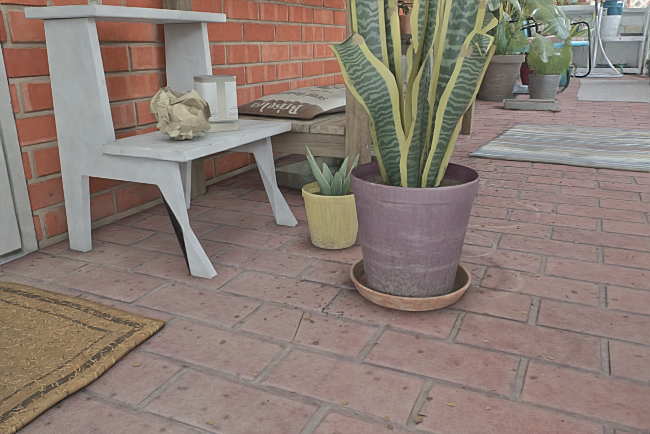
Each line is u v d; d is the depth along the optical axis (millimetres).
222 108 1153
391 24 924
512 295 959
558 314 892
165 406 674
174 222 1037
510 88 4037
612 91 4649
